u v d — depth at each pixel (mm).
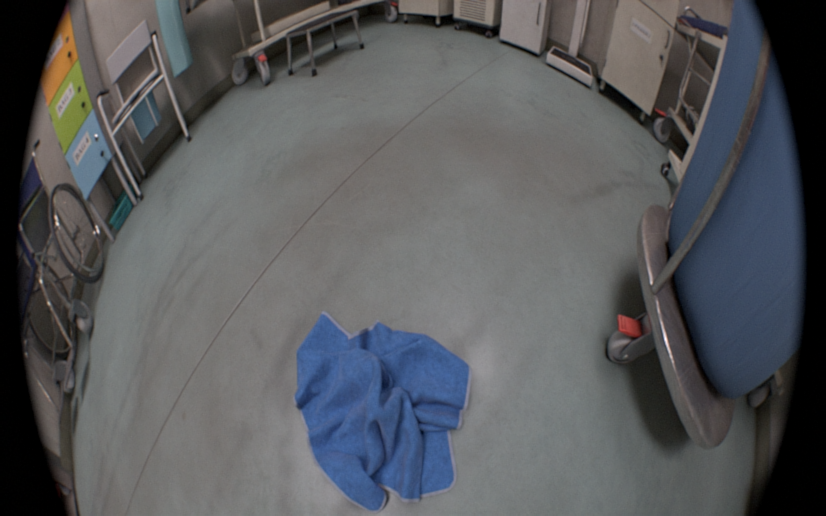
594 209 504
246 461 257
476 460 273
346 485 235
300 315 390
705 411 98
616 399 278
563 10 1145
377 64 1042
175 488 189
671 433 203
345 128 702
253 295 411
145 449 198
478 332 368
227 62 1249
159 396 273
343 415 306
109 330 318
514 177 557
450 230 474
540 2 998
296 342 365
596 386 298
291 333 373
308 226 495
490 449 278
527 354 343
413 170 573
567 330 355
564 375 317
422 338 336
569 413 286
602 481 217
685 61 537
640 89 788
